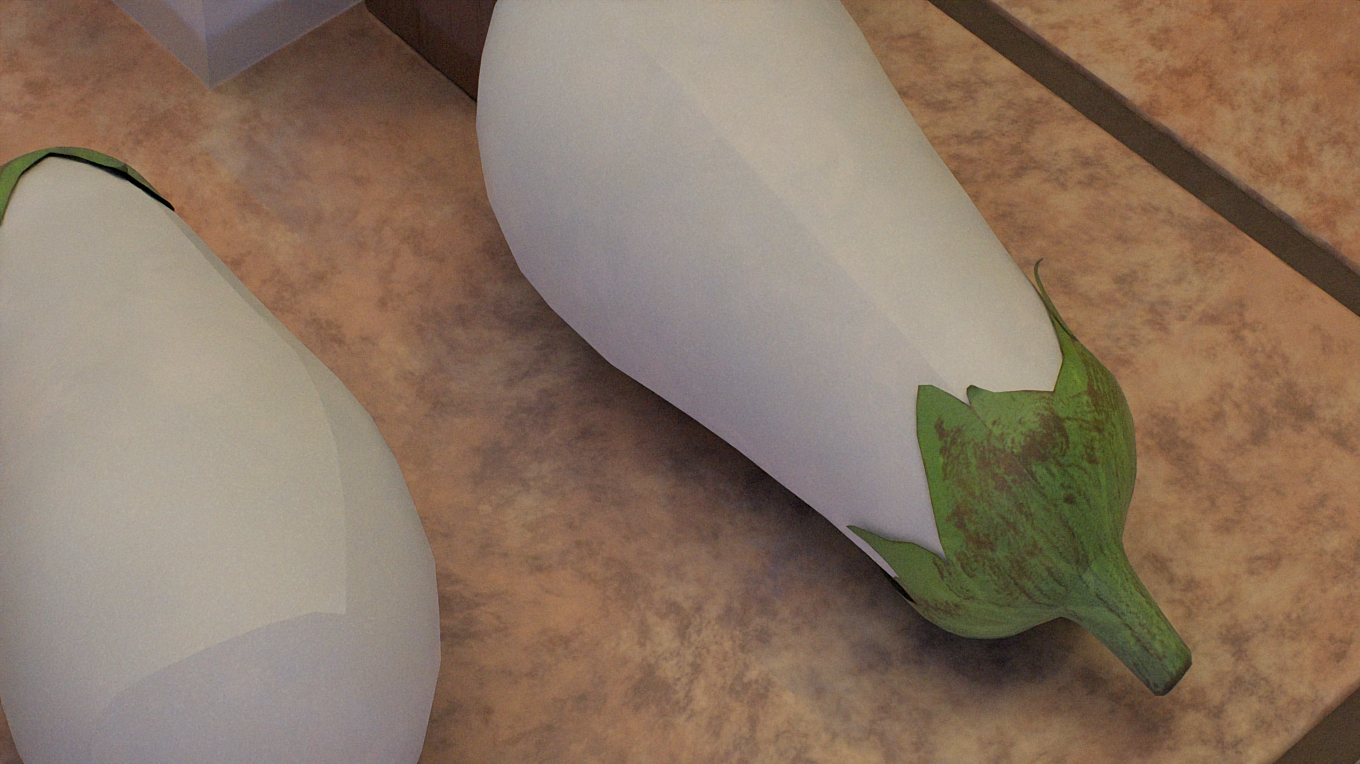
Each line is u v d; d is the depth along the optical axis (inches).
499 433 26.21
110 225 24.17
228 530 21.32
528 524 25.56
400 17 29.31
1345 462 26.06
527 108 25.21
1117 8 29.87
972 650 24.72
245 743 21.18
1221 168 28.47
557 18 25.19
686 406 25.17
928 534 23.60
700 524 25.57
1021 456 23.31
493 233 27.79
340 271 27.47
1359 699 24.54
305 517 21.54
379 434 22.98
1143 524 25.60
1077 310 27.21
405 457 26.03
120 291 23.27
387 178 28.25
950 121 28.80
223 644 21.10
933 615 24.01
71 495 21.70
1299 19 29.78
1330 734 24.32
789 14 24.95
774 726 24.22
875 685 24.49
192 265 23.79
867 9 29.83
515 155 25.33
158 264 23.64
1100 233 27.84
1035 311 24.04
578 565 25.27
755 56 24.63
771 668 24.59
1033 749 24.09
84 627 21.29
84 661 21.26
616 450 26.10
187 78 29.12
